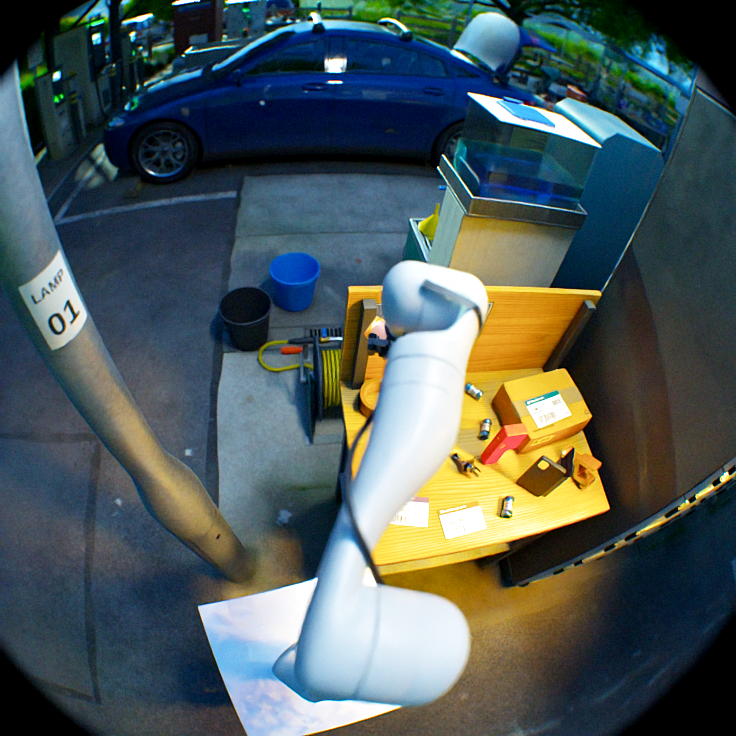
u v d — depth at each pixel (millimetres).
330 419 2091
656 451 815
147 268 2658
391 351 360
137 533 1611
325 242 2945
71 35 3159
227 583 1545
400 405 313
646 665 1266
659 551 1692
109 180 3479
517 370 1213
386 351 679
